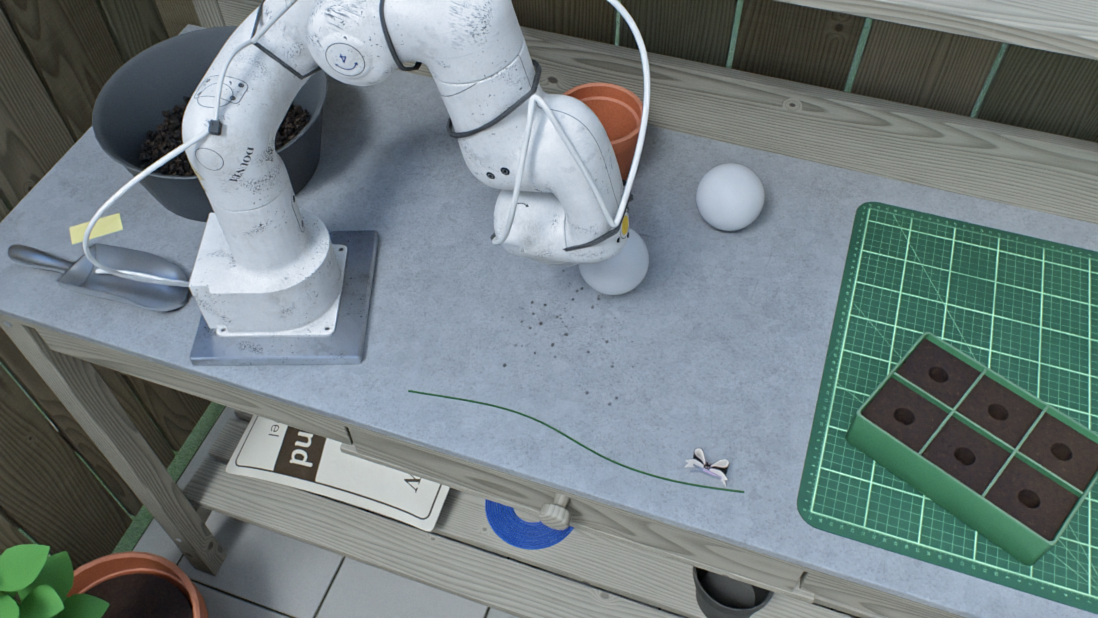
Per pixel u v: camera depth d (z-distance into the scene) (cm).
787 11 112.2
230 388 102.4
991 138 108.4
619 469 93.5
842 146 116.5
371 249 109.9
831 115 113.5
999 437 89.7
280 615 174.1
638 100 112.8
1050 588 85.2
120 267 109.8
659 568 157.5
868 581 86.2
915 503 90.5
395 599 175.6
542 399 98.7
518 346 102.9
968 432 90.1
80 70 138.0
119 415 137.7
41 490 153.5
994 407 92.5
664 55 117.4
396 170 120.0
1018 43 79.2
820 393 98.2
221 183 87.1
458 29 68.8
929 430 90.3
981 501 85.3
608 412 97.6
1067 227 112.0
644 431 96.1
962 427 90.4
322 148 122.8
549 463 94.1
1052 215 113.2
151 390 175.4
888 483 91.8
